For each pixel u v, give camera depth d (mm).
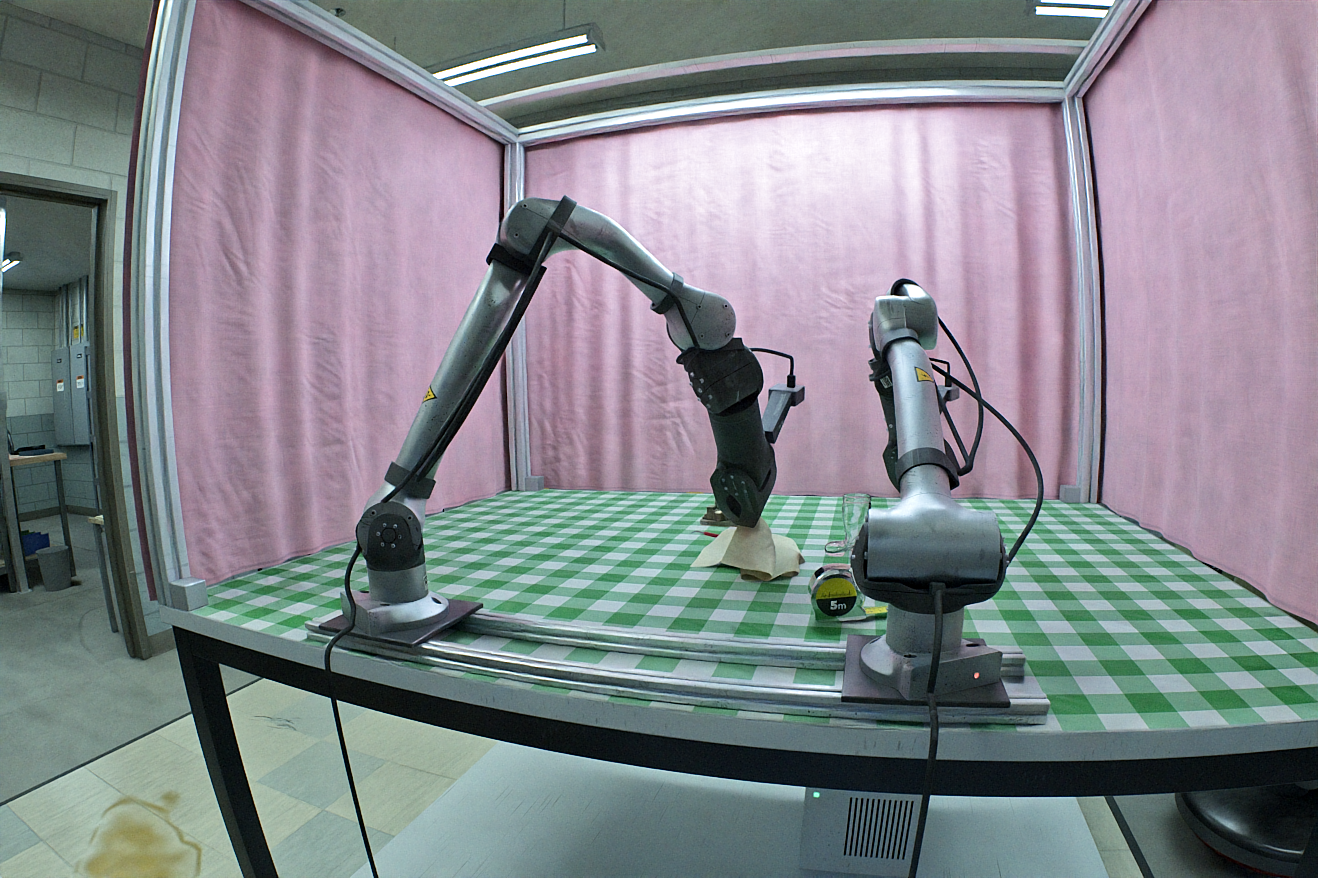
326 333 1070
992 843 1089
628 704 531
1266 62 522
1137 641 567
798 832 1205
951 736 453
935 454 553
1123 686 481
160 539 714
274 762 1753
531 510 1422
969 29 2556
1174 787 408
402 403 1279
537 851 1161
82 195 2017
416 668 596
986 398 1392
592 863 1129
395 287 1239
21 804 1254
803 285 1474
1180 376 892
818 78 3191
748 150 1467
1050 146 1252
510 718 581
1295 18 447
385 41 2606
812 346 1491
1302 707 378
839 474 1493
